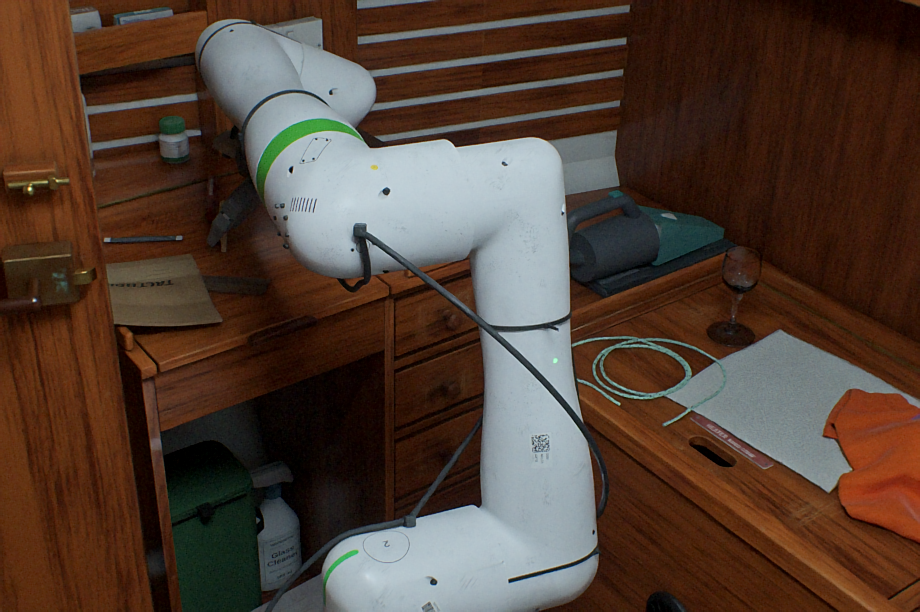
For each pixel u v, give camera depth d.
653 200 2.452
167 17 1.911
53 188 1.230
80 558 1.518
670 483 1.715
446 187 1.188
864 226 2.049
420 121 2.278
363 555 1.270
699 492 1.669
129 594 1.566
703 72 2.241
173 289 1.680
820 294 2.149
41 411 1.397
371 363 1.839
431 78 2.243
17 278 1.270
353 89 1.581
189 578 1.974
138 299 1.642
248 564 2.040
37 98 1.214
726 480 1.707
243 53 1.447
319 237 1.157
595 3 2.305
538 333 1.267
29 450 1.420
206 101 2.050
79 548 1.509
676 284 2.152
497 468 1.311
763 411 1.841
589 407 1.819
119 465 1.461
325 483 2.115
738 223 2.281
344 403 1.957
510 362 1.279
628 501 1.819
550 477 1.296
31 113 1.220
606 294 2.109
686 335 2.024
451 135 2.320
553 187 1.242
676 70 2.295
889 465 1.664
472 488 2.055
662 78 2.331
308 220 1.158
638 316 2.078
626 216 2.144
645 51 2.347
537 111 2.371
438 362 1.870
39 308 1.241
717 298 2.129
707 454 2.421
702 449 2.401
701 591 1.739
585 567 1.339
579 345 1.990
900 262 2.011
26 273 1.270
